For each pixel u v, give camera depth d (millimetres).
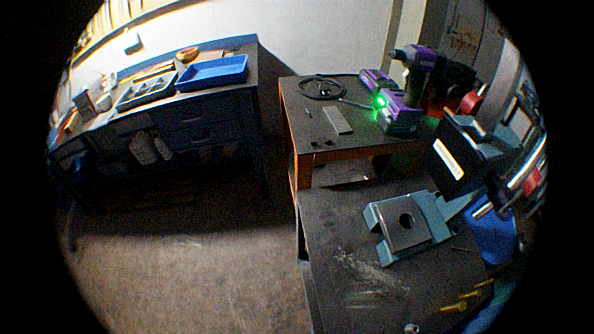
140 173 1285
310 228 427
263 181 1188
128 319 677
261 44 1127
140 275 912
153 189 1338
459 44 1167
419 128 506
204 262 1031
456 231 368
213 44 1049
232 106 764
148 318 732
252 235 1161
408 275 341
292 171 916
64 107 855
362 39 1181
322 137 473
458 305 225
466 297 253
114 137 657
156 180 1432
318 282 348
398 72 1276
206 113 759
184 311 816
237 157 1368
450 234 344
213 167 1522
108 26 628
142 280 893
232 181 1432
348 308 310
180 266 998
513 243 372
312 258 382
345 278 351
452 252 359
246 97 744
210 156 1364
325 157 467
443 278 322
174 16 830
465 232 387
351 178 878
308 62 1284
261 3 914
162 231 1142
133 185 1391
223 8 888
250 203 1311
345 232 418
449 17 984
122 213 1202
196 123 787
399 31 1108
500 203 148
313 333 614
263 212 1267
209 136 829
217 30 989
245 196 1347
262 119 1606
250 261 1053
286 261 1057
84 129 584
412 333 239
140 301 794
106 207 1174
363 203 465
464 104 571
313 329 681
